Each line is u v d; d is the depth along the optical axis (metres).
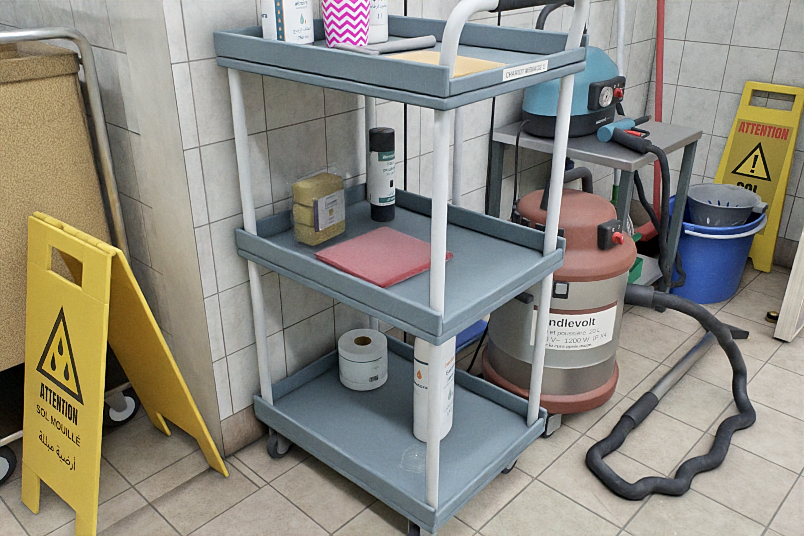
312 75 1.059
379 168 1.422
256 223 1.370
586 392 1.587
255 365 1.537
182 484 1.484
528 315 1.520
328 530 1.370
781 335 1.973
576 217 1.456
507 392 1.521
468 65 1.043
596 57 1.806
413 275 1.243
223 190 1.339
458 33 0.885
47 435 1.335
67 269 1.422
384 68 0.957
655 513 1.409
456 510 1.278
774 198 2.308
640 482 1.443
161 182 1.345
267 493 1.459
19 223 1.327
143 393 1.545
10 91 1.253
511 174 2.055
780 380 1.818
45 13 1.465
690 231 2.062
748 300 2.202
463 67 1.030
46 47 1.382
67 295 1.230
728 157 2.380
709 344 1.921
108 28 1.298
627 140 1.725
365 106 1.489
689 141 1.856
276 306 1.530
